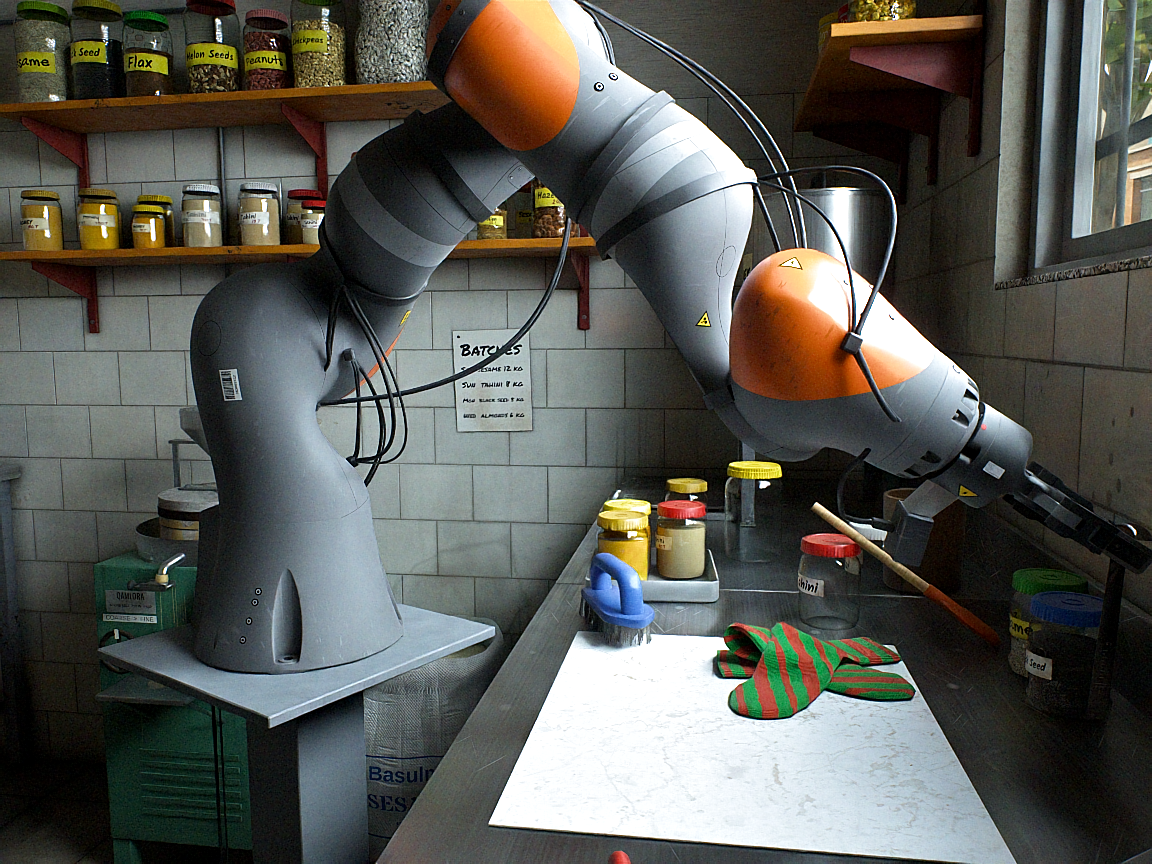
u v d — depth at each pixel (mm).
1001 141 1353
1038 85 1328
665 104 758
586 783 728
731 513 1738
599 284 2269
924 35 1425
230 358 951
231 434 975
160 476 2524
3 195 2506
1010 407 1292
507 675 966
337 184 921
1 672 2678
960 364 1560
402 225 896
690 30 2167
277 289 971
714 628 1113
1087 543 685
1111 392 962
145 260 2288
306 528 1002
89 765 2648
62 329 2522
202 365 967
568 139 757
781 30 2134
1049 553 1106
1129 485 918
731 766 755
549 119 756
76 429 2549
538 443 2339
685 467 2285
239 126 2374
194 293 2447
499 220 2064
